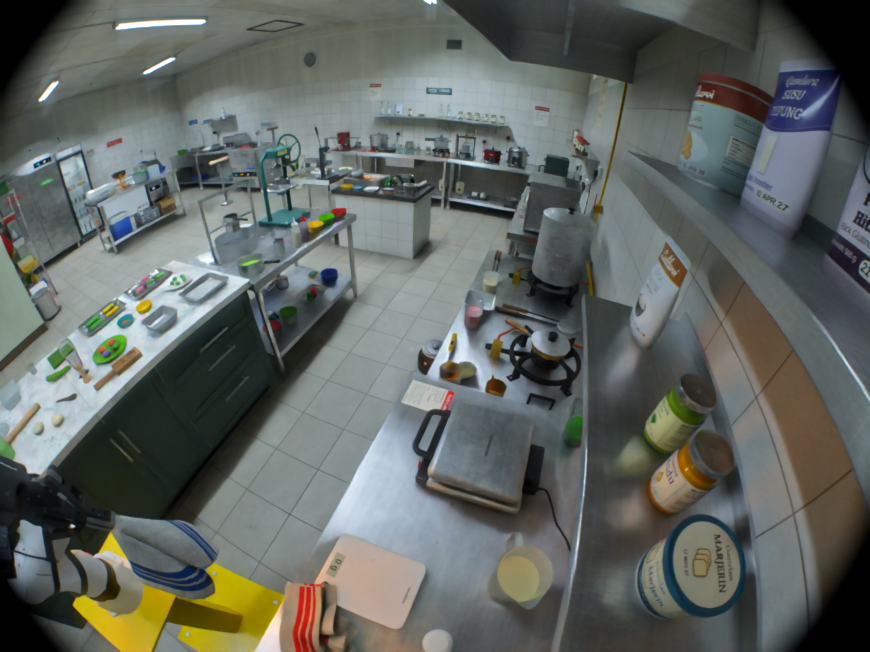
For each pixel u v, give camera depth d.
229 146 5.542
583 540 0.318
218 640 0.900
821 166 0.151
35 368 0.942
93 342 1.156
